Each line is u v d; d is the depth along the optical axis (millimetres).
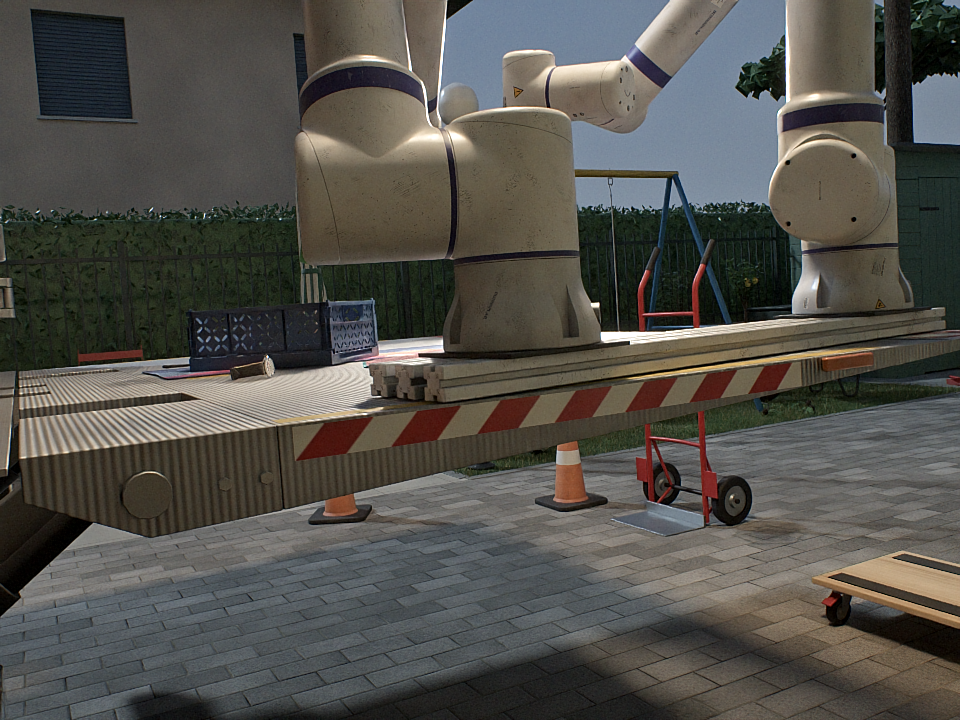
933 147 8068
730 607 2584
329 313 1725
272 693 2203
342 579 3110
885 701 1948
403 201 965
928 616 2123
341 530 3814
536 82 1580
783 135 1358
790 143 1341
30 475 739
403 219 973
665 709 1979
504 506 4059
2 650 2633
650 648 2325
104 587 3206
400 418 901
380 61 1001
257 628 2674
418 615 2693
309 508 4293
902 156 8042
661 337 1207
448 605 2765
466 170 979
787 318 1532
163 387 1455
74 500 755
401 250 1005
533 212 995
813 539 3210
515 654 2345
